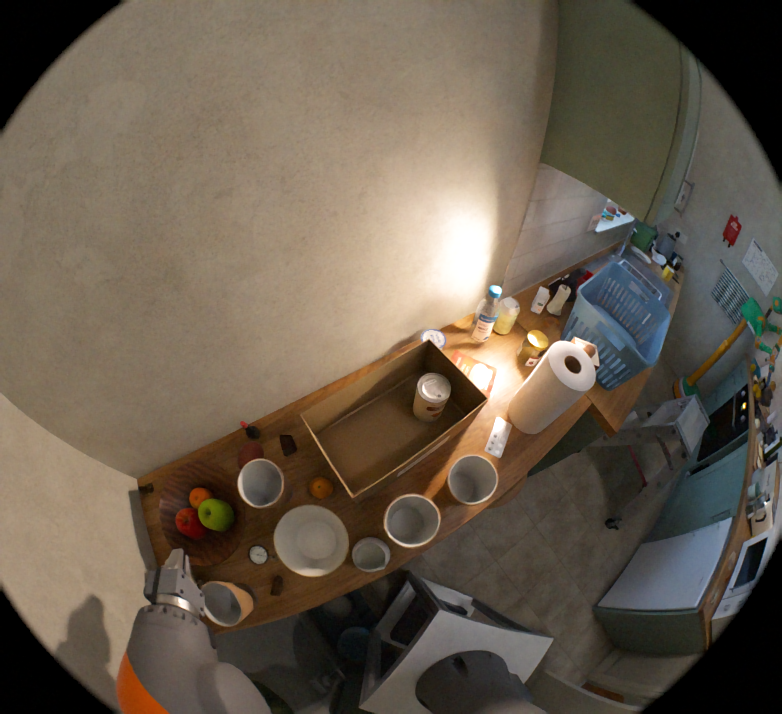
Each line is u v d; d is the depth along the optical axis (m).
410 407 0.681
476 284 0.762
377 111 0.283
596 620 0.729
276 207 0.333
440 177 0.426
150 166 0.188
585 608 0.814
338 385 0.726
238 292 0.399
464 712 0.156
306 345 0.579
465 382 0.597
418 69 0.242
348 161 0.331
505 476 0.572
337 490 0.569
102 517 0.329
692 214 0.958
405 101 0.284
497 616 0.639
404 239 0.503
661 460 1.269
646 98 0.142
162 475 0.560
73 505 0.256
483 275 0.746
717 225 0.735
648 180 0.271
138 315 0.310
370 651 0.619
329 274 0.475
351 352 0.685
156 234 0.255
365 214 0.418
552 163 0.459
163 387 0.428
